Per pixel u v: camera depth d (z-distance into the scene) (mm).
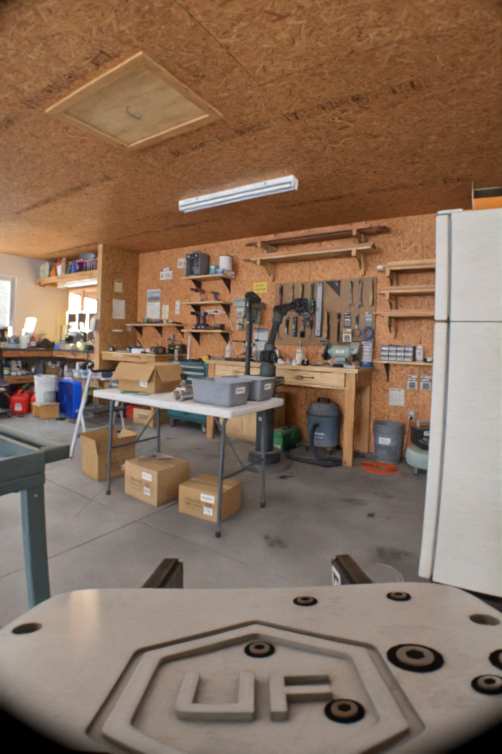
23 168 2846
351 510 2551
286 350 4524
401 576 1769
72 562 1778
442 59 1602
